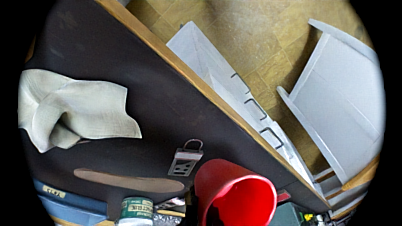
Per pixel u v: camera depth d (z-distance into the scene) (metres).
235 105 0.416
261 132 0.454
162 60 0.182
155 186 0.385
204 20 0.943
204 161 0.340
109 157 0.291
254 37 1.048
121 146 0.273
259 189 0.229
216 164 0.244
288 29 1.030
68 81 0.169
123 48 0.166
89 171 0.310
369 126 0.623
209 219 0.165
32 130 0.175
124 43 0.162
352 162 0.701
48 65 0.162
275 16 0.965
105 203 0.430
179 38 0.773
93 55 0.165
